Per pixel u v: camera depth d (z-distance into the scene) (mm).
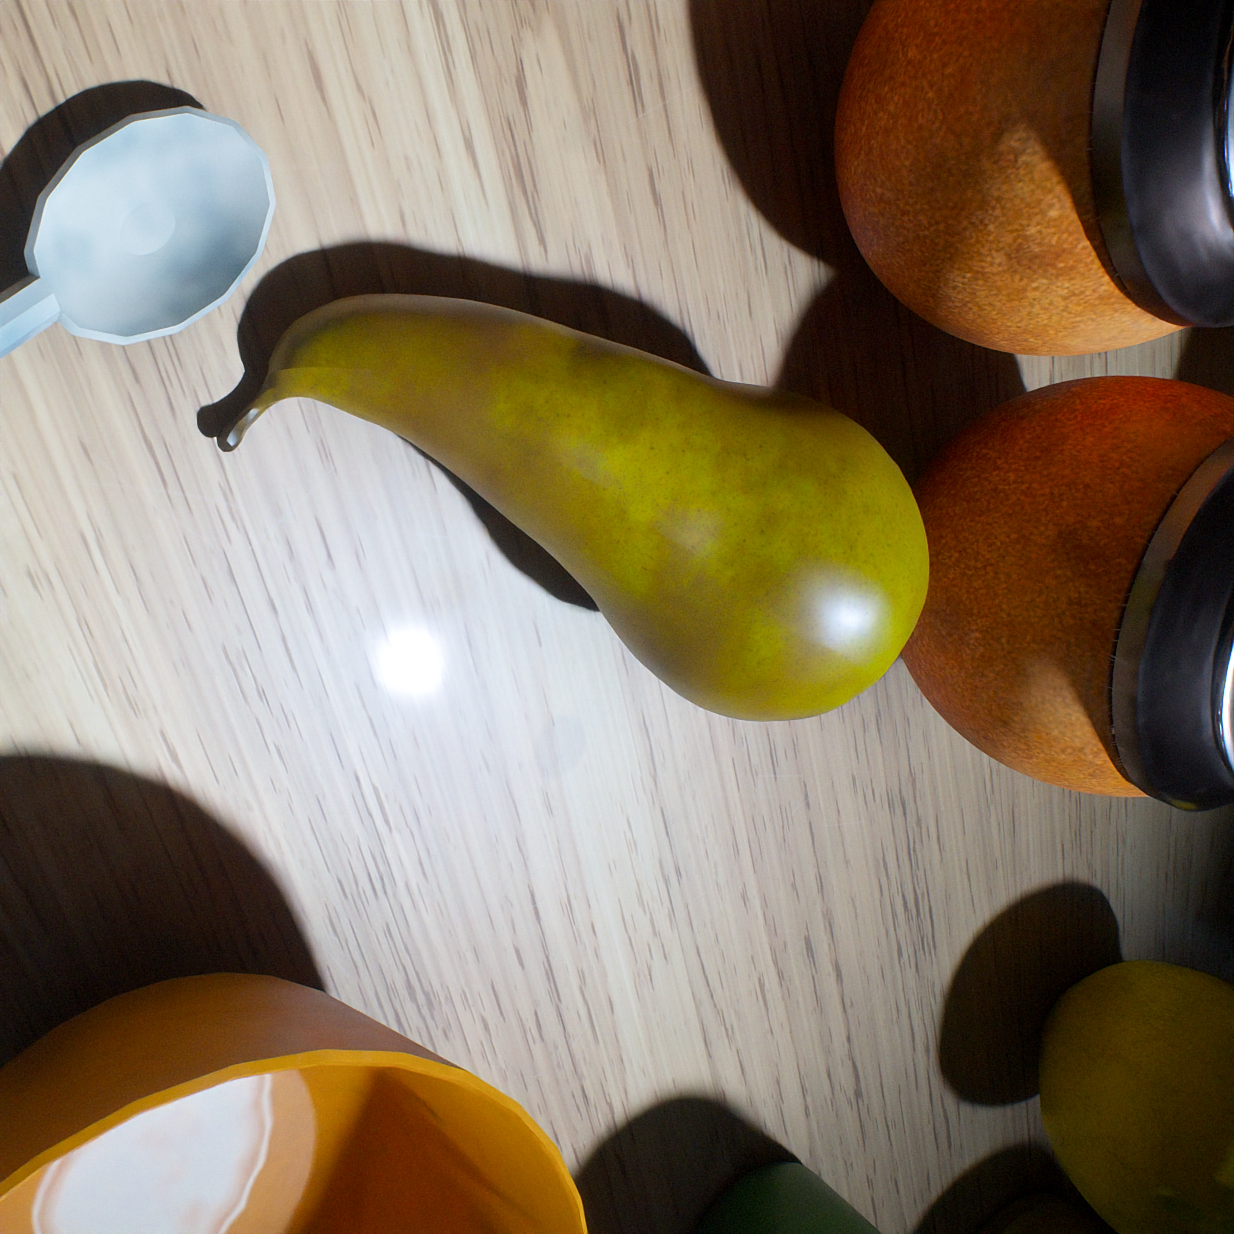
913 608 172
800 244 223
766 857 262
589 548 171
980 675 209
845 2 214
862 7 217
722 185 211
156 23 160
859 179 193
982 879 305
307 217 177
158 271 165
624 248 205
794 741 257
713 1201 284
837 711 261
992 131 165
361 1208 213
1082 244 165
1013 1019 329
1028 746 209
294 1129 210
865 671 172
